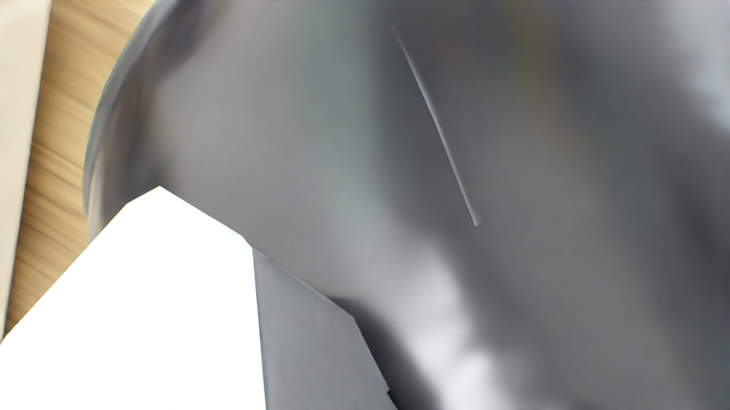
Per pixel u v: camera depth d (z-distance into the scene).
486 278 0.089
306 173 0.098
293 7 0.107
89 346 0.085
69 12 0.450
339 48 0.102
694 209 0.089
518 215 0.090
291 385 0.082
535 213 0.090
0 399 0.091
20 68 0.432
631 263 0.087
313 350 0.086
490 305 0.088
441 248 0.091
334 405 0.084
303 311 0.088
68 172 0.470
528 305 0.087
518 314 0.087
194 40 0.114
